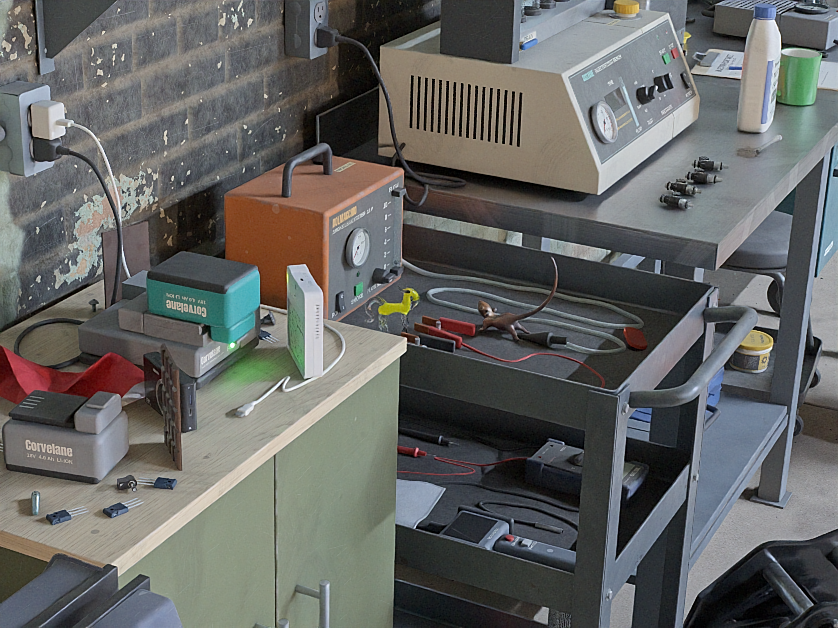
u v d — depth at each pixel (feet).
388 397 6.834
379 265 7.960
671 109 9.434
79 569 4.095
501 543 7.520
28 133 6.574
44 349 6.619
